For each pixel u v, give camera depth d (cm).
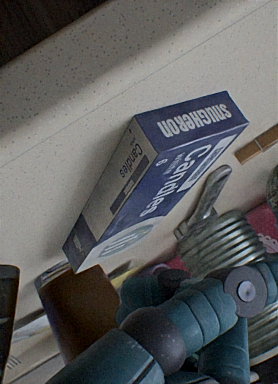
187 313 14.1
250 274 15.2
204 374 14.3
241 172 47.0
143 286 19.0
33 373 83.8
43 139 18.9
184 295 14.7
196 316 14.2
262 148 37.4
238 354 14.8
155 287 18.9
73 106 18.3
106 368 12.5
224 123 23.9
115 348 13.0
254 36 21.5
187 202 46.0
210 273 16.3
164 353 13.3
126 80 18.4
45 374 83.4
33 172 21.8
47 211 27.3
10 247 29.5
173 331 13.6
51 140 20.0
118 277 57.3
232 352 14.8
